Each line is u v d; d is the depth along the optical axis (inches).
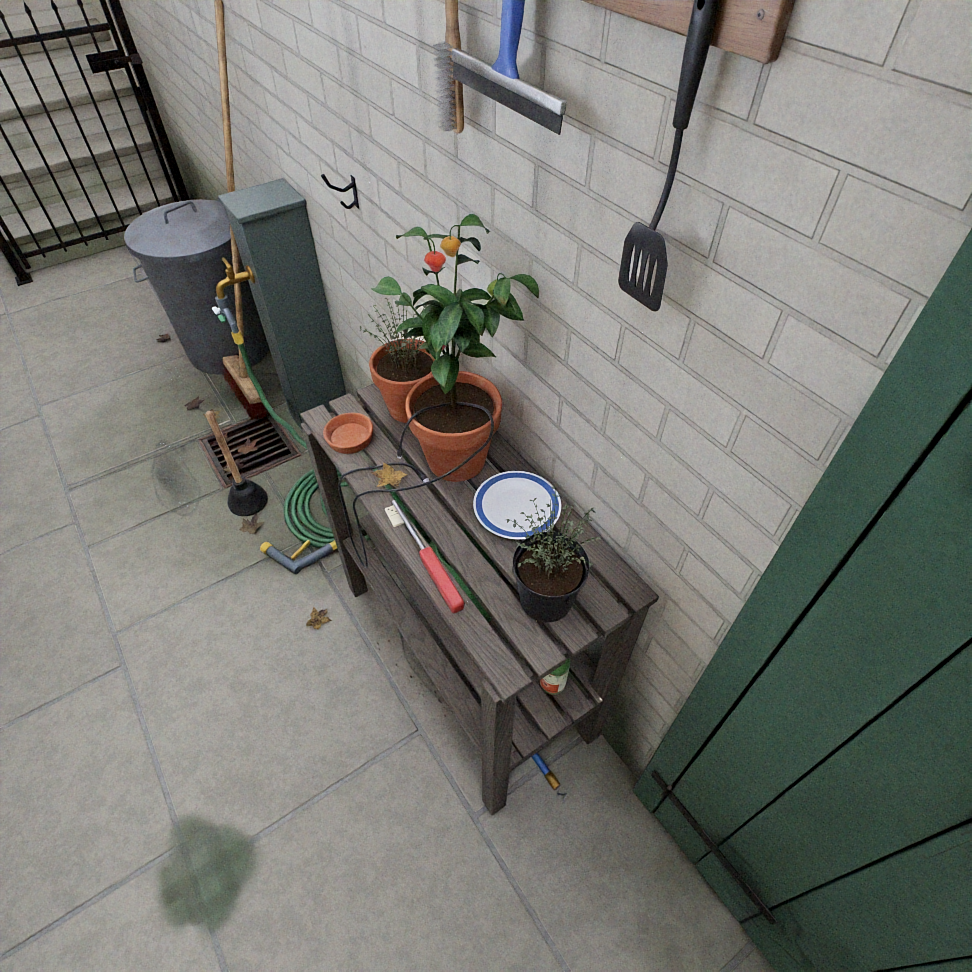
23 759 67.15
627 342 37.32
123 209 129.59
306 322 84.88
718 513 37.09
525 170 38.36
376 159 54.43
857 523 27.84
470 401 50.41
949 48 19.15
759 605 35.72
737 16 23.19
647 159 30.37
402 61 44.49
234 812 63.74
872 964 41.68
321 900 58.92
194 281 93.38
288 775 65.98
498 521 49.95
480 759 66.97
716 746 46.50
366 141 54.55
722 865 54.40
